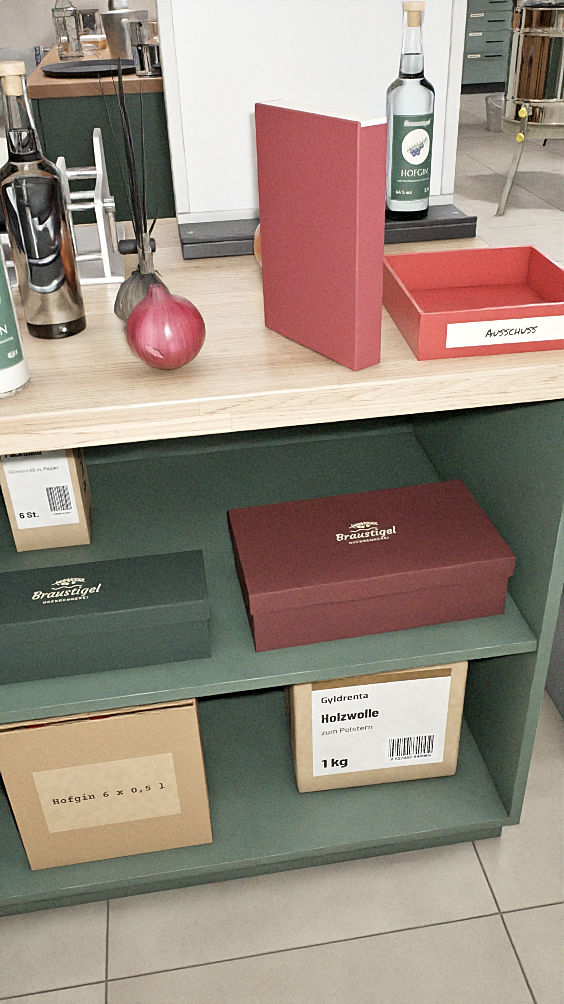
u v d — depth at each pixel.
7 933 1.315
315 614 1.112
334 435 1.607
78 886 1.248
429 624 1.160
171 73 1.154
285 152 0.821
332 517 1.208
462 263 1.025
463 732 1.469
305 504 1.239
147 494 1.465
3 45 4.855
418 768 1.371
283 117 0.806
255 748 1.453
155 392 0.829
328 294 0.842
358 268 0.795
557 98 4.394
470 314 0.851
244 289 1.072
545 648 1.135
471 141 6.430
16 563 1.310
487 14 8.025
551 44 4.279
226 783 1.394
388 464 1.525
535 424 1.062
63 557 1.319
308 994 1.225
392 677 1.255
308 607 1.103
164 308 0.823
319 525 1.193
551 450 1.025
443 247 1.195
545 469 1.048
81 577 1.109
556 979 1.232
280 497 1.444
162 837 1.277
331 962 1.263
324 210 0.803
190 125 1.197
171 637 1.093
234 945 1.289
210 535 1.357
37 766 1.158
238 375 0.856
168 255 1.203
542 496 1.066
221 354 0.902
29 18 4.805
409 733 1.326
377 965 1.257
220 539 1.347
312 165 0.795
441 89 1.224
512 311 0.855
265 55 1.165
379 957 1.267
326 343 0.873
